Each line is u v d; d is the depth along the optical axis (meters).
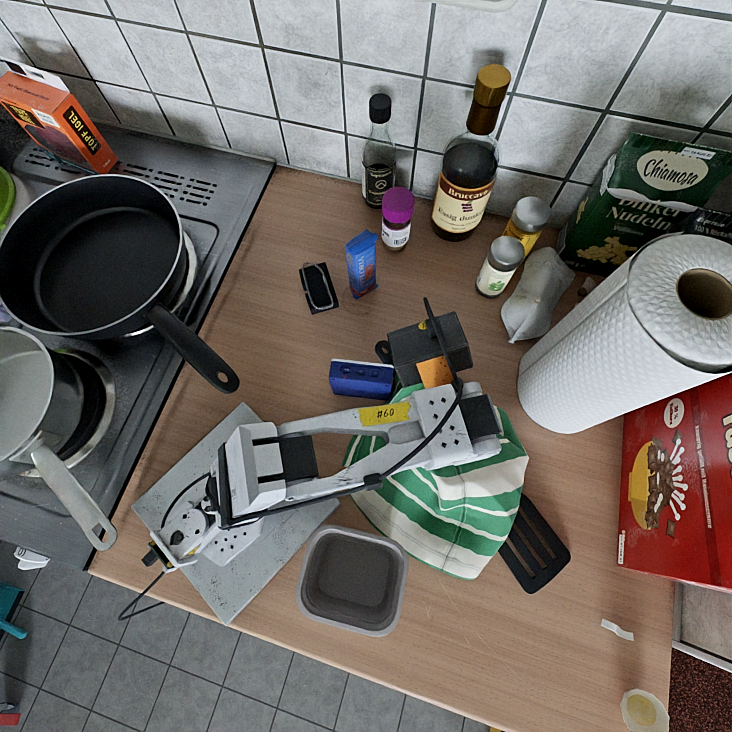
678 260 0.317
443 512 0.480
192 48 0.545
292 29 0.483
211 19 0.501
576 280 0.601
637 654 0.450
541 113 0.485
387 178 0.588
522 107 0.485
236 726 1.172
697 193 0.455
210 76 0.574
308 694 1.192
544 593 0.471
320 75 0.524
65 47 0.603
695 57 0.394
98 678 1.219
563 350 0.416
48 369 0.548
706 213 0.412
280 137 0.637
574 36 0.407
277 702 1.188
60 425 0.491
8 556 1.336
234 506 0.303
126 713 1.189
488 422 0.303
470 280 0.606
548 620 0.462
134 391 0.562
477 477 0.448
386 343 0.548
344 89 0.532
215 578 0.473
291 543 0.483
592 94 0.450
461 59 0.457
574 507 0.500
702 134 0.454
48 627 1.267
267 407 0.552
